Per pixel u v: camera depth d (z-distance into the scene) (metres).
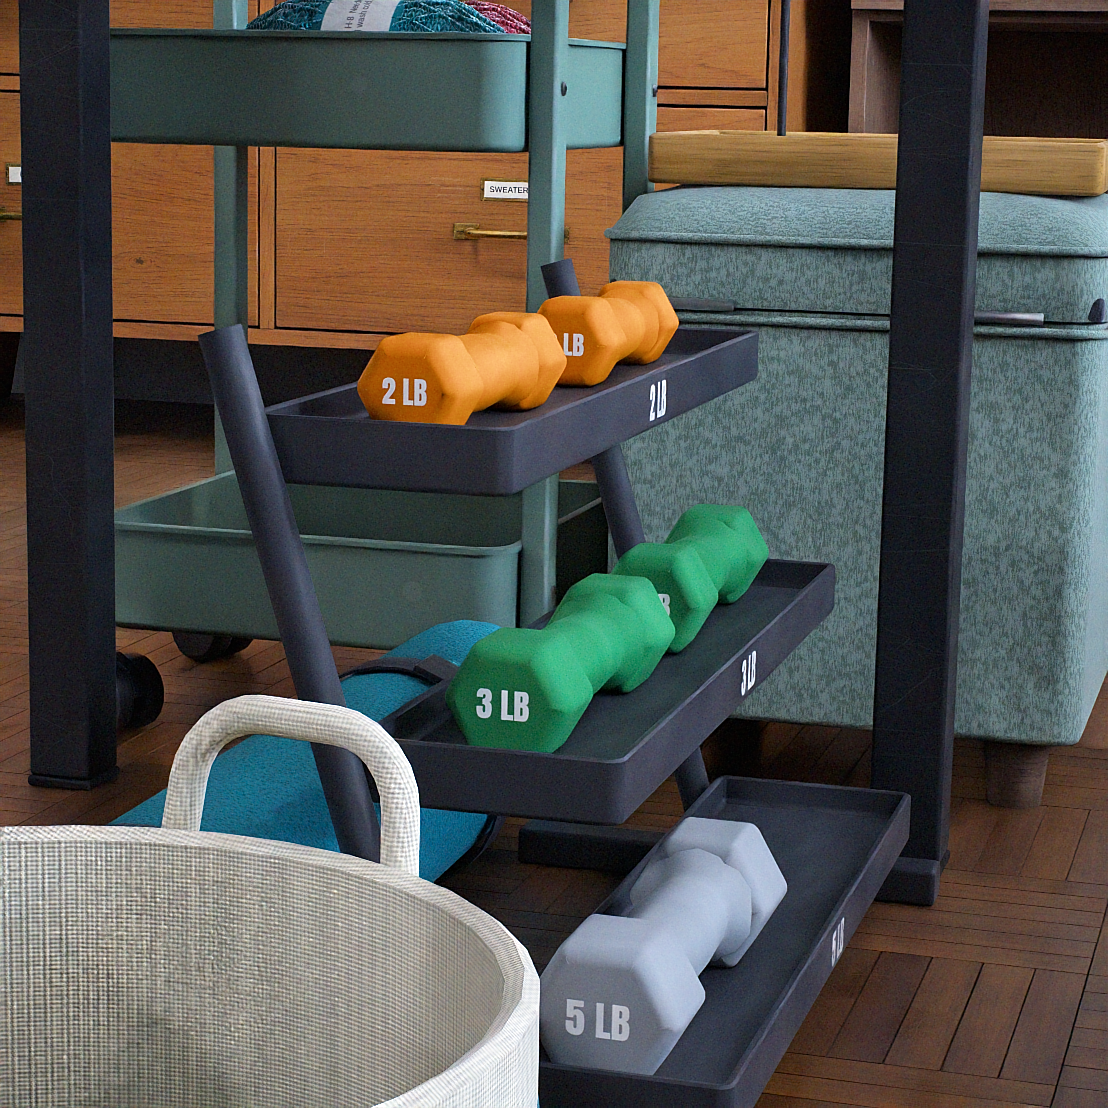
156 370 3.459
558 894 1.373
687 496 1.557
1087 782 1.621
